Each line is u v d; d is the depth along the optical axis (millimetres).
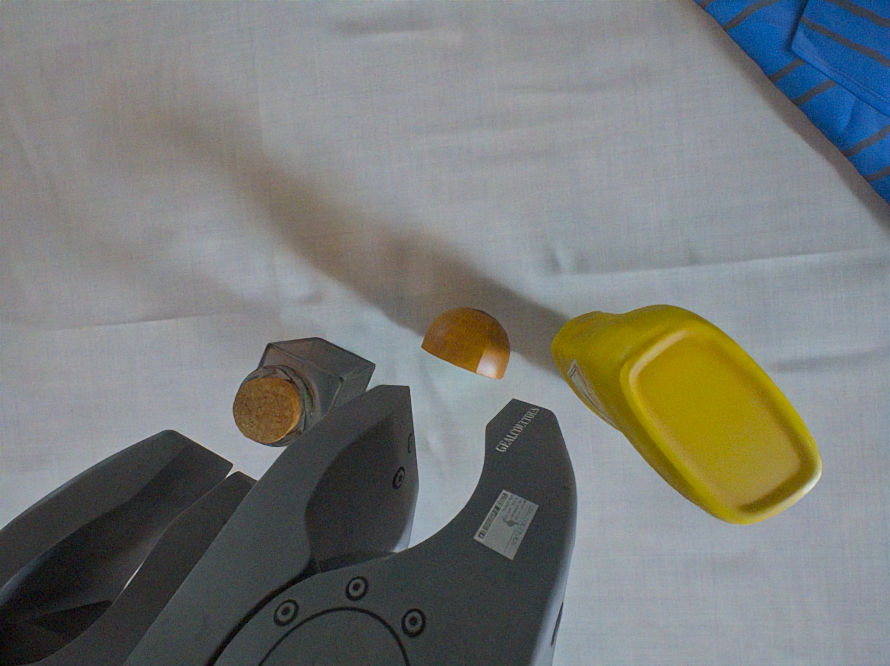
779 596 245
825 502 240
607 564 257
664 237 247
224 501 149
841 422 238
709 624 250
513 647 63
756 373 109
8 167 302
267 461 283
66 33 293
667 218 246
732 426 111
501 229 258
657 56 244
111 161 291
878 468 236
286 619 68
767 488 110
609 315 178
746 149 239
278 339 280
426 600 70
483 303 261
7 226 304
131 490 143
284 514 88
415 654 63
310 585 73
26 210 301
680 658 253
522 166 256
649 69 245
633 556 255
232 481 154
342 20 267
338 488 107
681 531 251
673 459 112
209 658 64
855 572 239
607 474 255
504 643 64
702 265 244
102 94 291
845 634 241
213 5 278
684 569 251
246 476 165
